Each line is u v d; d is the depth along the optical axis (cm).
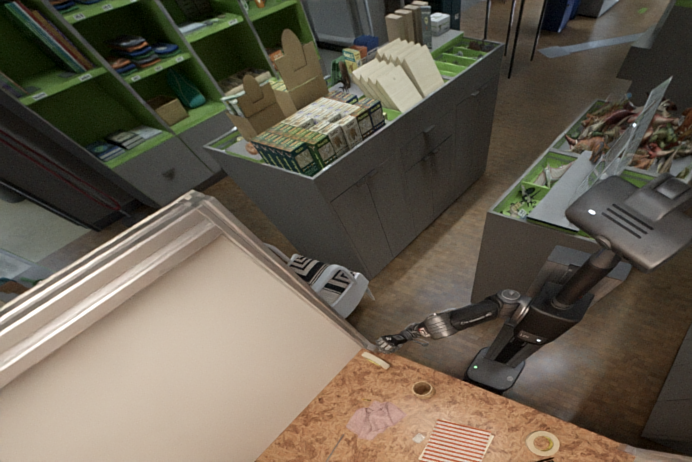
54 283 25.8
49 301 25.0
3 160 172.2
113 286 28.5
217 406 54.3
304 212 145.1
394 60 134.8
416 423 84.5
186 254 31.7
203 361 45.4
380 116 126.6
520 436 82.9
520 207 120.5
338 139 117.9
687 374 156.0
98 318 28.6
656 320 189.8
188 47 186.3
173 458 53.0
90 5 154.0
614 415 163.9
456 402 87.1
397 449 81.5
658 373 174.4
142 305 33.4
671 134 120.9
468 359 178.5
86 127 189.2
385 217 171.1
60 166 190.7
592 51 344.9
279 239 220.5
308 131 112.6
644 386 171.0
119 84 175.1
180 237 30.7
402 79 135.4
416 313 192.5
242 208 234.7
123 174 195.9
